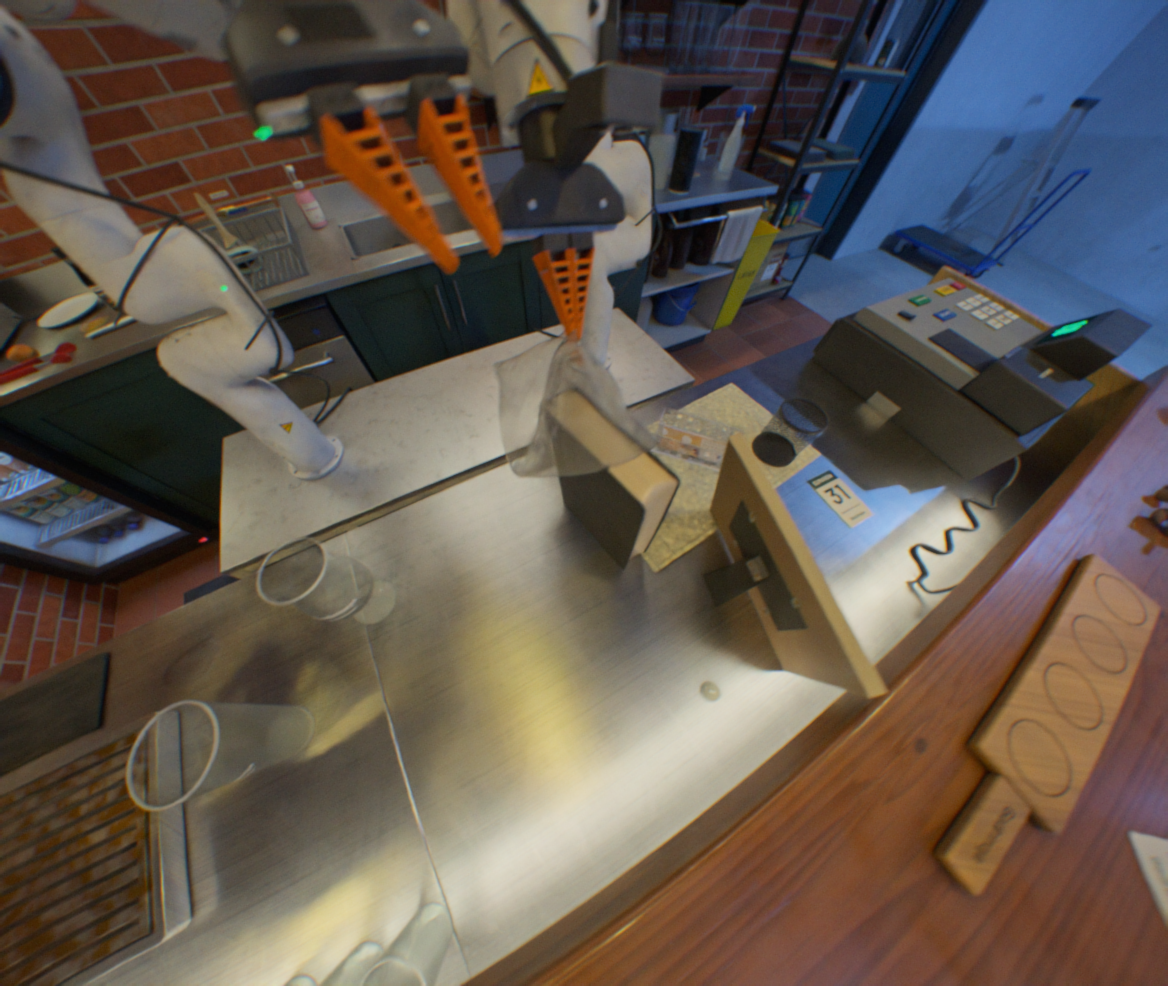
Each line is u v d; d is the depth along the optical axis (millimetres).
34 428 818
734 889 195
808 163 1632
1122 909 178
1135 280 2793
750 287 2305
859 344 626
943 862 193
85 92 702
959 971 169
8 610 958
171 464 1124
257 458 698
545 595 460
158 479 1137
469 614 446
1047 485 561
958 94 2002
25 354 748
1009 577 298
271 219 1100
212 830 323
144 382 900
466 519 517
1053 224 3106
